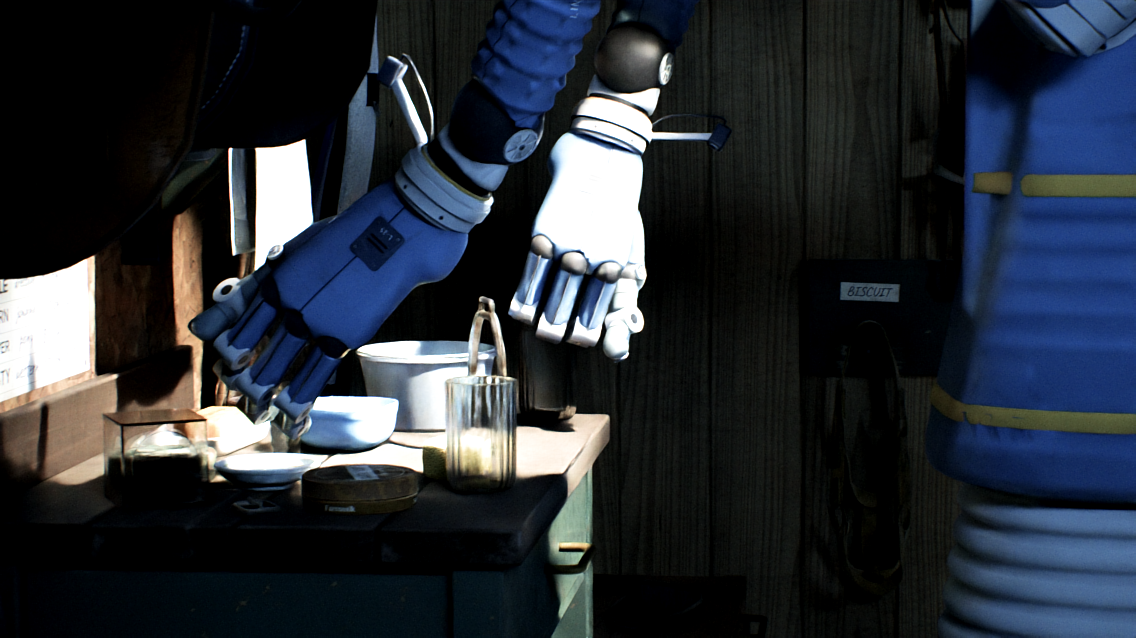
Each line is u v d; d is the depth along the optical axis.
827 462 3.491
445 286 3.582
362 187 3.447
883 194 3.490
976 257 2.292
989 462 2.295
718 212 3.522
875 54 3.473
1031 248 2.220
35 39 1.182
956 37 3.416
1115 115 2.199
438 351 2.643
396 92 2.135
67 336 2.331
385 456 2.367
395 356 2.504
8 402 2.191
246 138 1.780
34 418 2.200
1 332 2.156
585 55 3.523
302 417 2.113
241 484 2.169
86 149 1.195
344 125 3.486
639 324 2.502
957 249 3.443
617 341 2.474
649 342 3.553
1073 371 2.224
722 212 3.521
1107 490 2.256
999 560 2.358
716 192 3.519
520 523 2.004
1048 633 2.315
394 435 2.508
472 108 2.044
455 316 3.584
